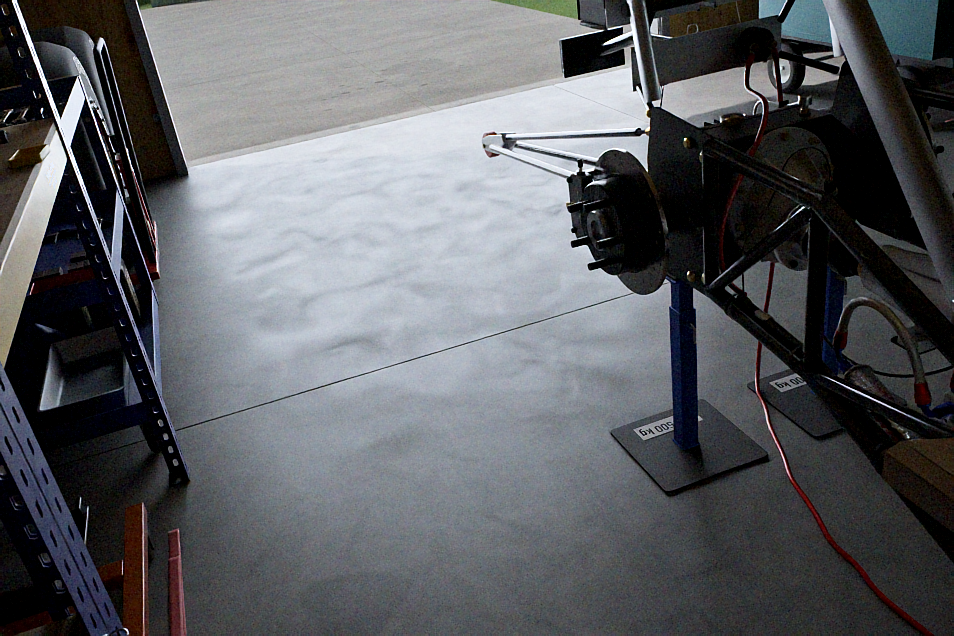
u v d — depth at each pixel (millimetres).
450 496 1903
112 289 1961
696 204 1636
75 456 2261
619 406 2119
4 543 1525
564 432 2055
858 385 1282
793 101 4219
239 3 12350
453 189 3753
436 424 2160
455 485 1934
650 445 1955
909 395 1997
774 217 1610
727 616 1507
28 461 877
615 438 2001
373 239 3354
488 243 3157
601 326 2488
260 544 1848
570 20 7190
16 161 1368
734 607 1522
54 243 2326
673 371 1865
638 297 2616
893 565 1556
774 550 1628
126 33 4244
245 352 2654
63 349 2452
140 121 4426
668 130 1579
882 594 1490
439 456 2039
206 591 1743
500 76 5644
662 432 1991
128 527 1795
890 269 1077
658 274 1591
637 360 2297
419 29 7891
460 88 5494
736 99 4390
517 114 4727
